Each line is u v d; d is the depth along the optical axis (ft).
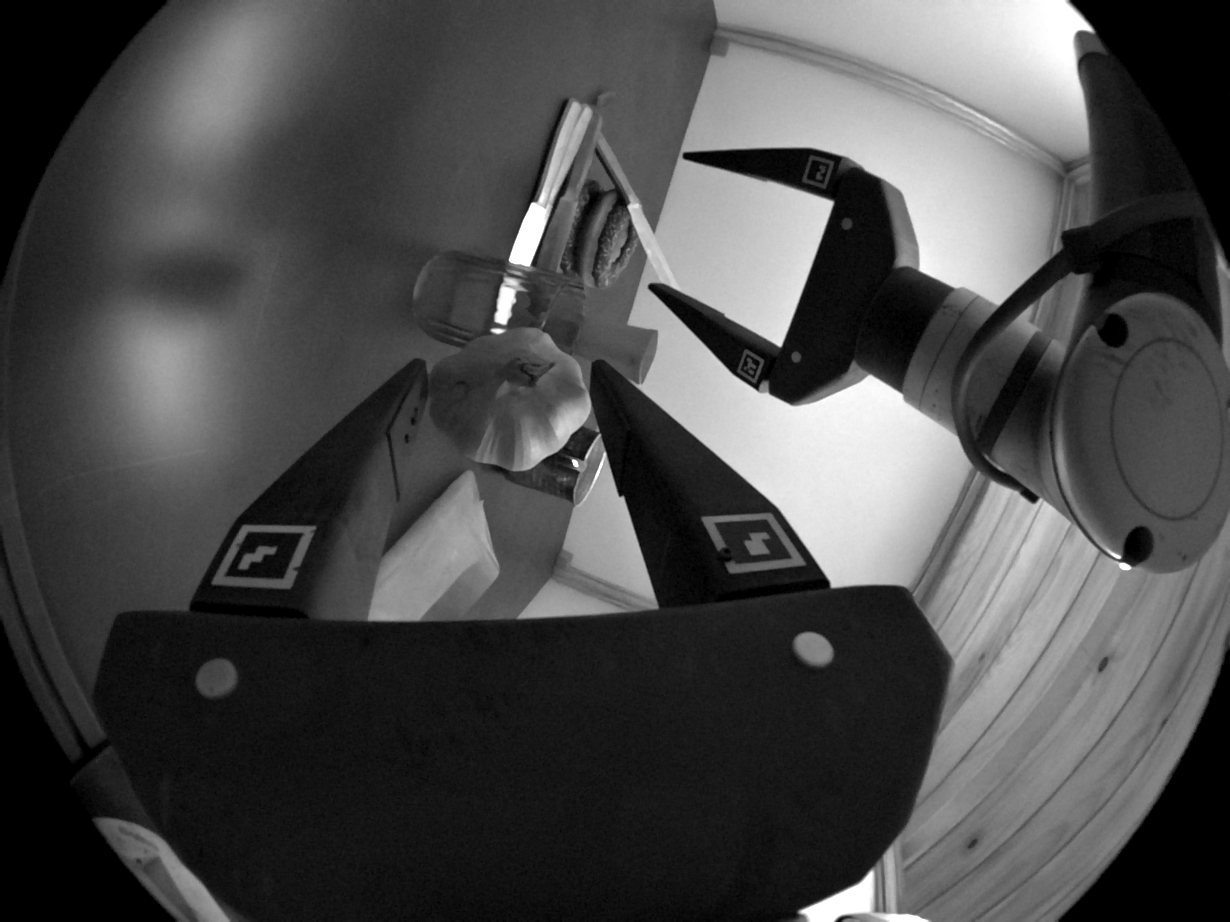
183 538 0.590
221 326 0.561
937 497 2.530
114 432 0.427
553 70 1.058
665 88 1.843
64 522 0.352
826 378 0.769
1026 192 1.934
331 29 0.470
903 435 2.510
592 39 1.141
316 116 0.549
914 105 2.006
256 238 0.559
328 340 0.790
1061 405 0.259
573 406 0.589
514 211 1.213
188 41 0.259
